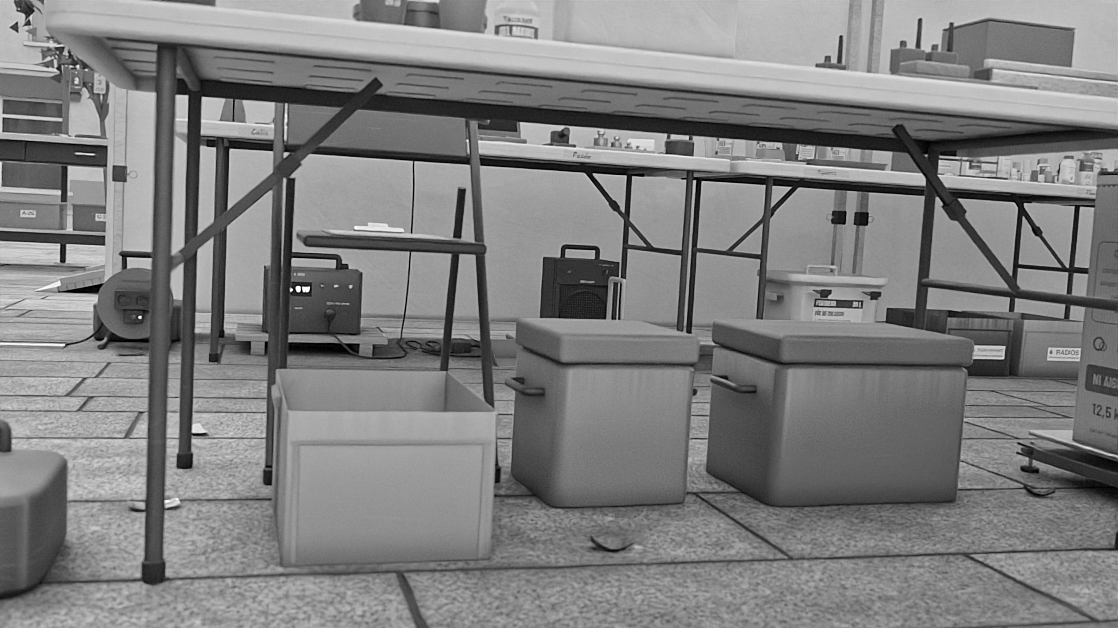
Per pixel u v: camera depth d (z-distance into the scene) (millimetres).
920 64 1681
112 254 4078
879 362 2042
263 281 3820
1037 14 5024
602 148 3845
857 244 4827
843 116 2008
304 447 1517
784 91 1550
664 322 4690
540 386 1974
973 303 5072
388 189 4324
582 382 1900
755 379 2067
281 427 1625
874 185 4714
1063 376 4246
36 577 1377
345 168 4263
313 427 1517
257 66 1784
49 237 7093
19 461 1483
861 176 3886
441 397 1970
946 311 4542
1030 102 1657
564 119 2205
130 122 4048
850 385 2027
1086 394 2279
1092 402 2262
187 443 2046
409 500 1565
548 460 1923
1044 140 2064
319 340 3678
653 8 1528
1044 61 2148
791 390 1991
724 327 2198
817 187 4634
